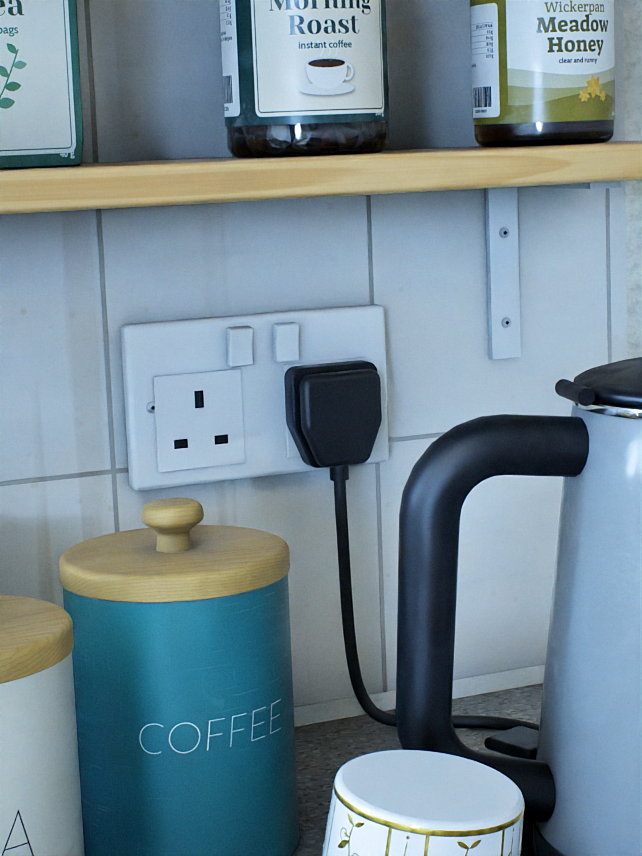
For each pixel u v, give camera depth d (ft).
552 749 2.383
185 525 2.591
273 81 2.775
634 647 2.247
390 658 3.331
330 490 3.237
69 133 2.639
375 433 3.127
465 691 3.376
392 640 3.327
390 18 3.164
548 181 2.828
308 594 3.246
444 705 2.328
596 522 2.290
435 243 3.256
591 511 2.299
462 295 3.292
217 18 3.038
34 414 3.001
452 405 3.313
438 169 2.747
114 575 2.491
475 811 1.972
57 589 3.057
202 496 3.140
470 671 3.403
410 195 3.224
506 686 3.407
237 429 3.104
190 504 2.604
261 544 2.639
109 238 3.013
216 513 3.155
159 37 3.002
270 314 3.112
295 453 3.153
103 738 2.546
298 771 3.009
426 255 3.252
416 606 2.300
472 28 3.019
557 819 2.364
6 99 2.588
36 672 2.169
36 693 2.176
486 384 3.336
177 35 3.014
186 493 3.127
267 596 2.553
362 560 3.281
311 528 3.232
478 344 3.318
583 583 2.313
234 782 2.542
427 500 2.276
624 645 2.257
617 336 3.436
